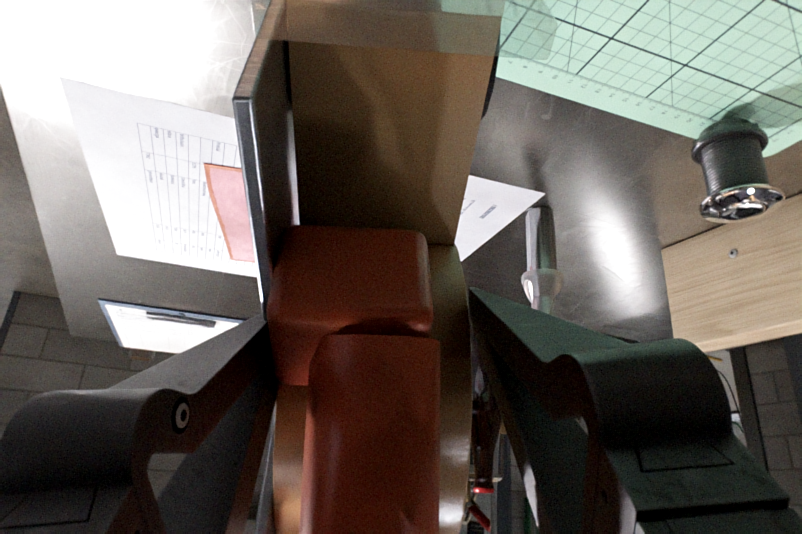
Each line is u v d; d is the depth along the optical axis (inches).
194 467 4.61
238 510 4.45
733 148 12.83
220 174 17.48
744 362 148.23
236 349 4.63
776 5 10.52
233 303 30.41
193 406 3.78
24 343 133.92
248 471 4.69
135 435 3.09
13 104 14.79
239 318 33.15
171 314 32.64
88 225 21.79
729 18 10.85
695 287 19.31
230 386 4.40
